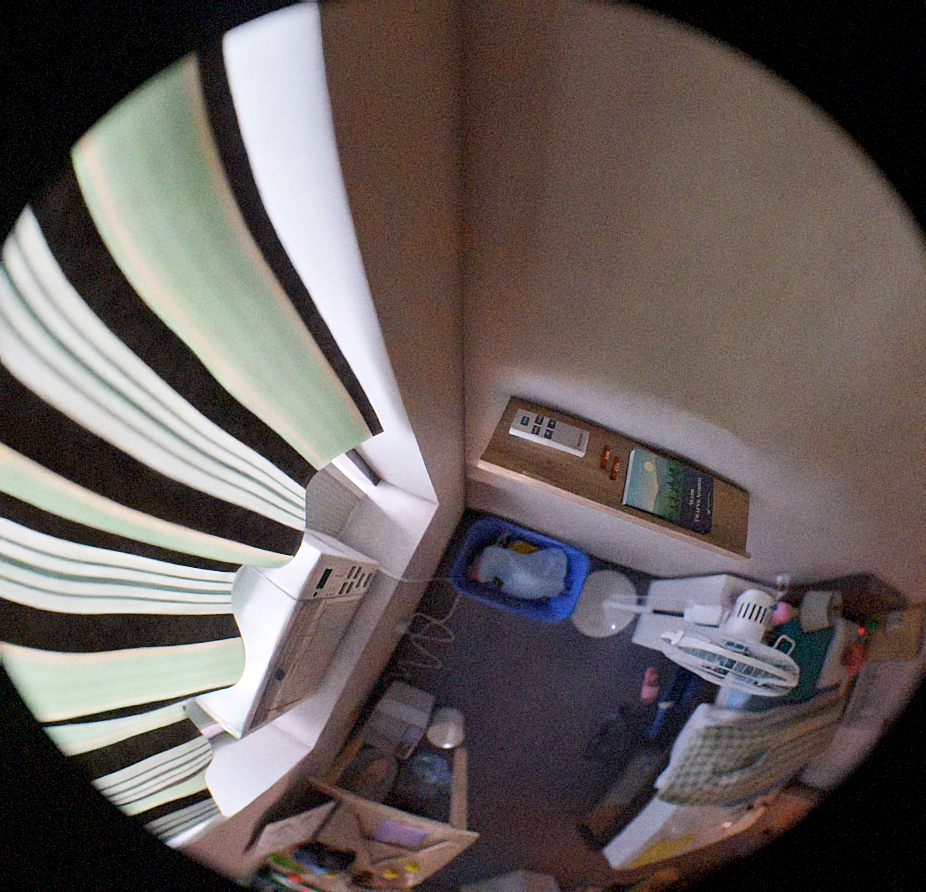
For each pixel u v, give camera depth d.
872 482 0.168
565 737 0.942
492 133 0.134
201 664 0.160
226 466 0.187
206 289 0.122
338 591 0.482
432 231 0.207
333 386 0.271
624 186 0.144
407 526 0.730
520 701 1.074
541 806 0.663
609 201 0.165
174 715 0.138
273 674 0.318
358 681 0.661
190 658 0.149
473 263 0.291
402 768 0.842
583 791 0.702
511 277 0.292
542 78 0.065
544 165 0.154
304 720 0.456
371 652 0.682
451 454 0.662
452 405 0.512
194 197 0.064
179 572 0.197
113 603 0.096
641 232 0.179
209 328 0.143
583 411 0.457
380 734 0.721
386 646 0.887
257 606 0.337
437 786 0.757
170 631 0.146
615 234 0.194
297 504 0.315
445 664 1.180
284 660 0.350
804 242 0.078
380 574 0.671
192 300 0.118
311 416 0.283
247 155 0.060
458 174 0.180
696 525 0.370
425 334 0.299
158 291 0.091
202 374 0.156
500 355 0.422
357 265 0.160
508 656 1.199
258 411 0.225
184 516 0.138
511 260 0.270
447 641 1.238
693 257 0.172
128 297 0.072
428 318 0.287
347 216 0.123
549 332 0.346
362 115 0.068
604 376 0.371
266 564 0.267
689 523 0.372
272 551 0.257
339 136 0.072
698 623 0.581
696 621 0.583
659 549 0.898
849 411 0.154
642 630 1.165
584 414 0.463
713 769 0.306
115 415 0.077
